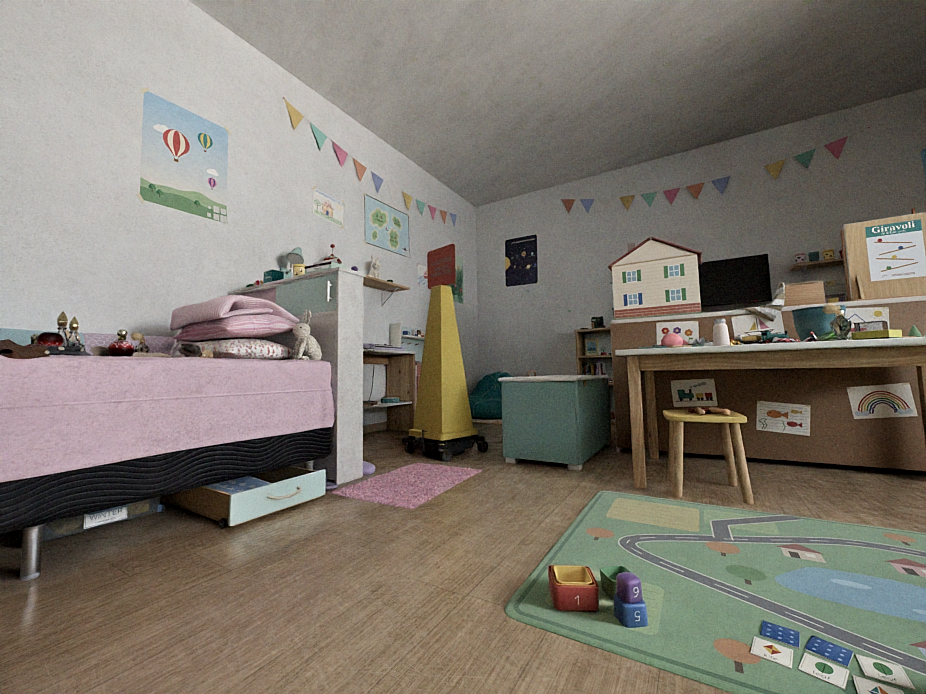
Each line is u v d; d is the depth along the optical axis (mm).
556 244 4588
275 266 2646
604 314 4252
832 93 3126
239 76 2505
